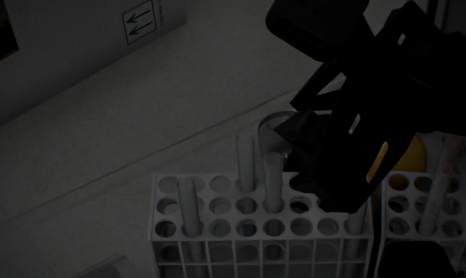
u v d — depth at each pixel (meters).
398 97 0.481
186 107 0.962
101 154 0.926
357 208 0.518
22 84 0.937
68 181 0.905
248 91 0.972
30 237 0.862
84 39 0.954
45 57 0.933
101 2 0.933
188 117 0.952
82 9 0.921
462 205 0.745
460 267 0.799
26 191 0.899
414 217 0.740
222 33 1.033
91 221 0.872
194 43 1.025
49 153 0.930
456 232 0.778
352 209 0.516
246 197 0.766
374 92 0.502
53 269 0.837
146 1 0.977
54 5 0.891
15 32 0.880
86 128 0.950
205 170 0.905
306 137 0.545
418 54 0.474
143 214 0.874
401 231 0.829
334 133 0.511
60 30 0.921
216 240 0.739
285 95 0.965
